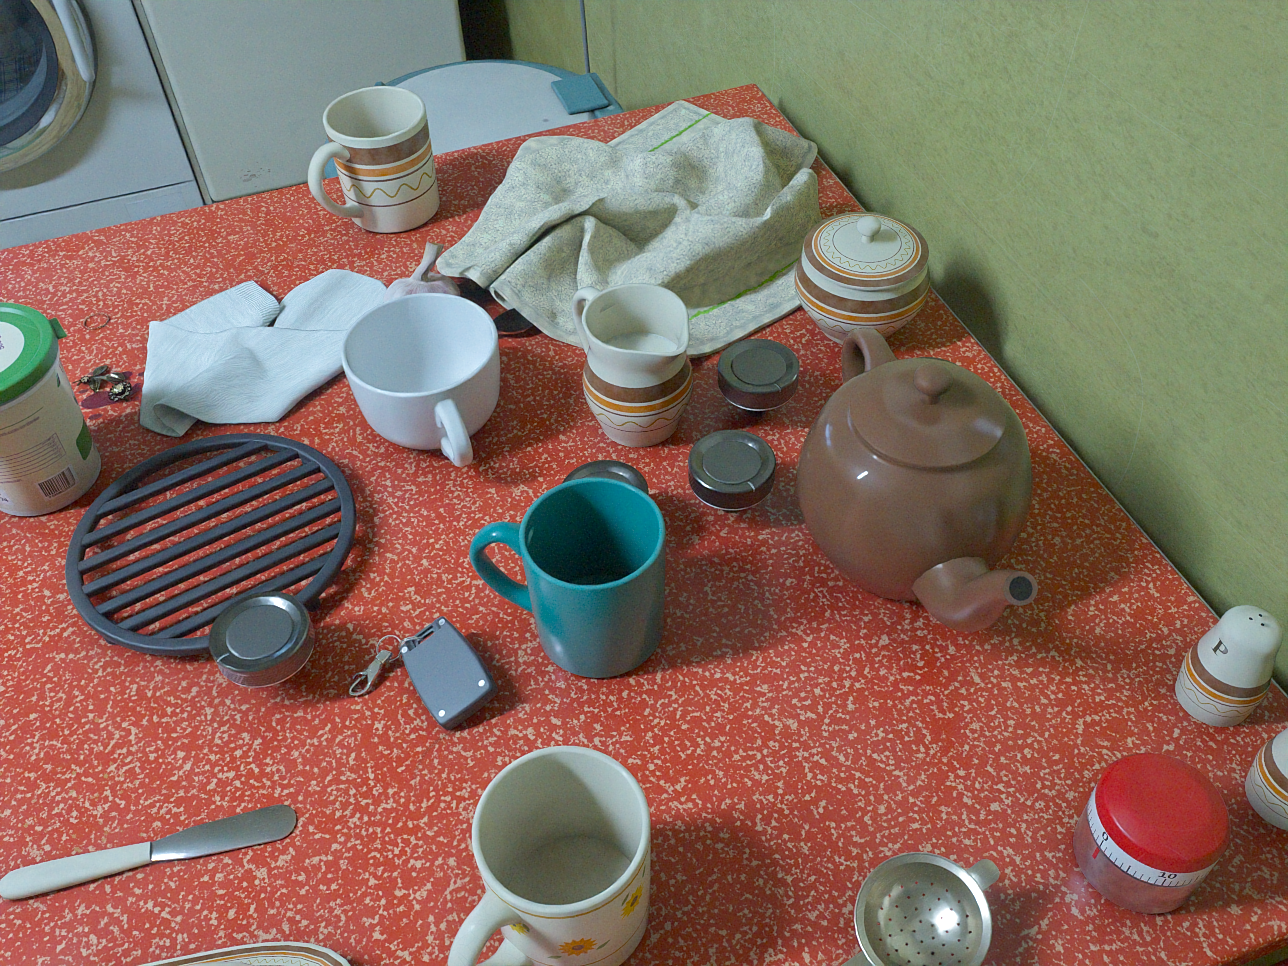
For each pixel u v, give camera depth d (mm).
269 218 1032
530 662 721
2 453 759
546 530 704
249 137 2120
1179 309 733
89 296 967
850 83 1047
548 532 707
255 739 691
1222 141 663
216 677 720
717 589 754
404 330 859
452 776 672
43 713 707
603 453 836
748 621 737
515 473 825
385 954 606
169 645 715
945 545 671
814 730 685
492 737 687
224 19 1968
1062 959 597
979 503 663
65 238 1020
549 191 1012
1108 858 595
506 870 612
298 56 2052
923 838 640
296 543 765
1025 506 692
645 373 784
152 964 591
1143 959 596
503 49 2359
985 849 635
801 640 727
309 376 878
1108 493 801
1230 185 666
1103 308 802
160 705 708
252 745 688
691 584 757
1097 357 823
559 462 831
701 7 1324
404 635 737
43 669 727
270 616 695
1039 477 810
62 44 1914
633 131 1103
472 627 739
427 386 875
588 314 795
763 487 756
